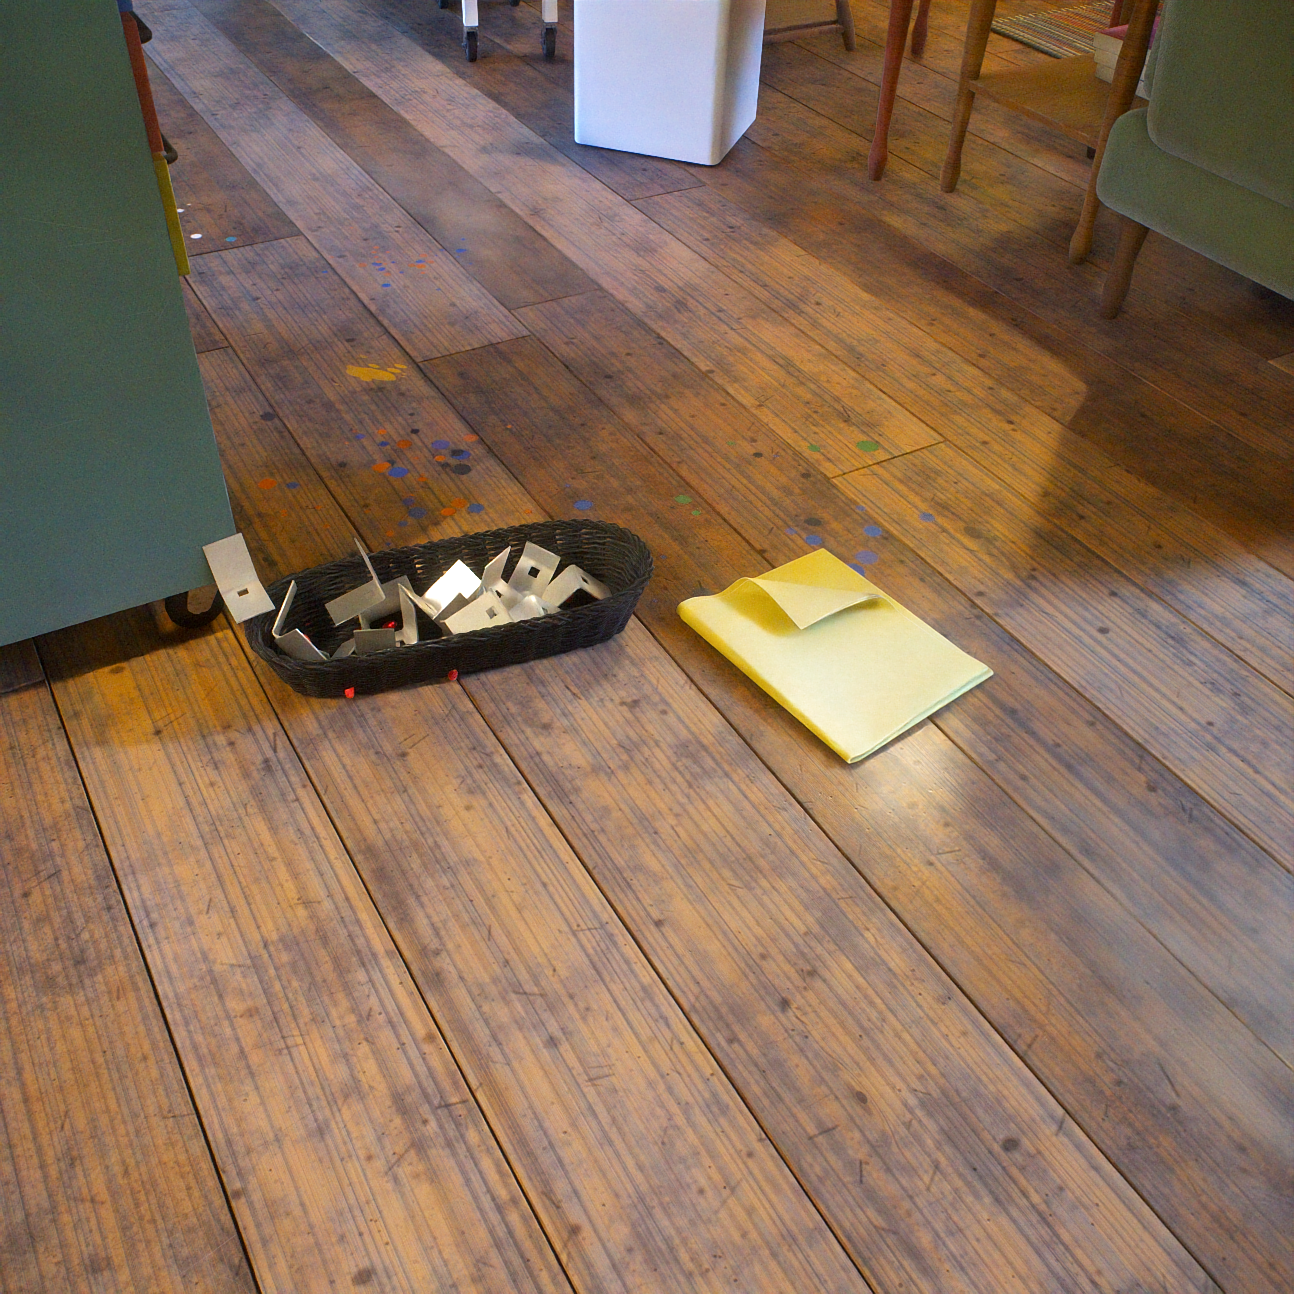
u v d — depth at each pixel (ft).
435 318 6.276
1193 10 5.228
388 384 5.797
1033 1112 3.258
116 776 3.993
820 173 7.818
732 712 4.301
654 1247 2.973
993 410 5.813
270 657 4.060
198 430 3.909
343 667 4.045
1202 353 6.284
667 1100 3.248
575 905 3.688
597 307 6.419
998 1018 3.460
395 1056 3.313
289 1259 2.925
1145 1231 3.041
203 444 3.945
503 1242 2.970
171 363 3.737
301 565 4.805
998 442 5.614
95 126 3.259
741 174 7.760
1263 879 3.846
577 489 5.237
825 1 10.553
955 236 7.203
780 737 4.221
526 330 6.218
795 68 9.266
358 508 5.085
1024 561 4.979
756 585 4.729
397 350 6.028
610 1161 3.124
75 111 3.215
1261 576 4.961
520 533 4.598
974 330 6.376
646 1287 2.906
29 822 3.844
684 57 7.430
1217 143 5.406
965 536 5.087
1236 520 5.233
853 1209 3.056
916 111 8.687
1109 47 7.153
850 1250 2.983
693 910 3.689
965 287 6.728
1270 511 5.290
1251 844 3.947
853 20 9.455
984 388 5.957
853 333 6.311
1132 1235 3.032
